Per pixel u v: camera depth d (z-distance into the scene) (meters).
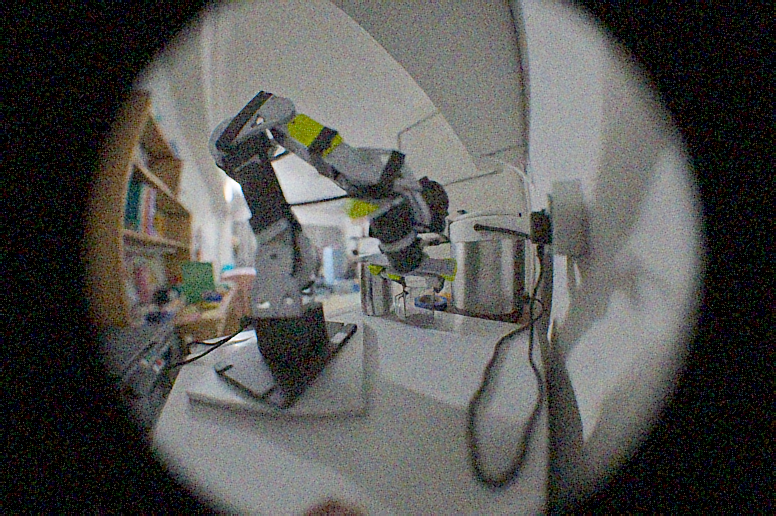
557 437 0.086
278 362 0.147
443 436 0.085
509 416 0.089
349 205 0.177
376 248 5.293
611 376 0.051
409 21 0.120
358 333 0.250
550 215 0.154
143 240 0.353
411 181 0.191
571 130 0.101
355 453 0.074
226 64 0.545
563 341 0.159
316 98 1.181
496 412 0.097
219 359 0.148
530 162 0.383
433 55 0.174
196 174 1.233
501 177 0.632
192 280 0.592
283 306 0.155
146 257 0.482
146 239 0.351
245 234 3.737
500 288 0.311
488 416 0.095
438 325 0.289
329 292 3.911
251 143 0.143
